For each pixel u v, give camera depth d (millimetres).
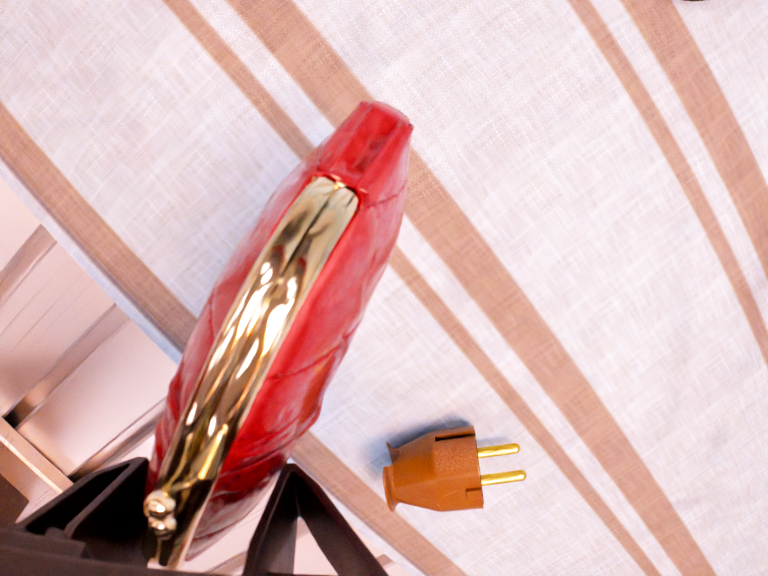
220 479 105
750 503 279
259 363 92
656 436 258
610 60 194
